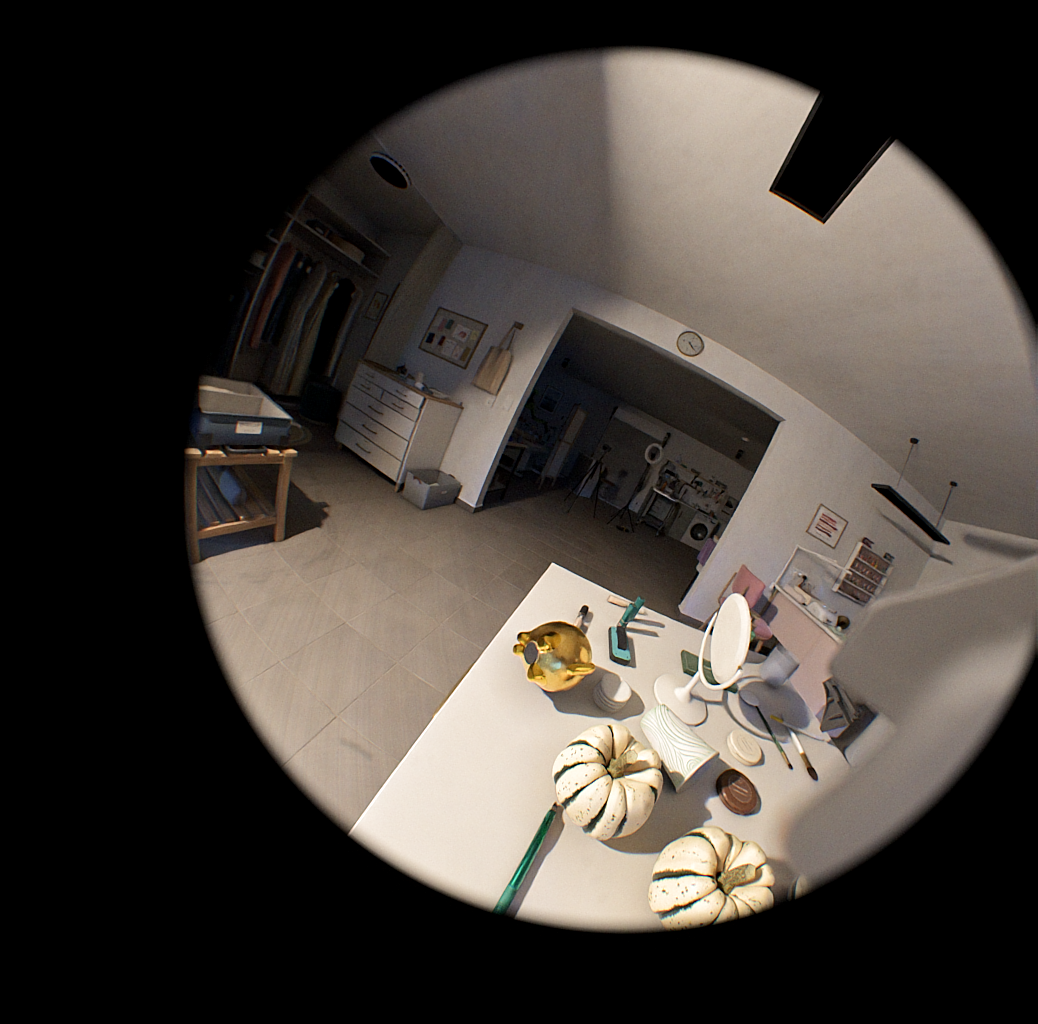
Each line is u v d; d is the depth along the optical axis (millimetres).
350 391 1703
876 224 585
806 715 500
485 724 241
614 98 526
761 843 185
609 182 977
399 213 1611
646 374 3774
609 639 515
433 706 697
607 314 2091
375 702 580
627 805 163
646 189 955
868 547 2197
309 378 2136
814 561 2297
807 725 462
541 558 2221
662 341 2110
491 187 1183
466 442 2234
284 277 1136
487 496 2886
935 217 409
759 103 399
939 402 1111
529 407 5073
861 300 948
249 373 1405
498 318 2104
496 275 2053
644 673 467
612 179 952
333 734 410
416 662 811
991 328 550
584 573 2363
